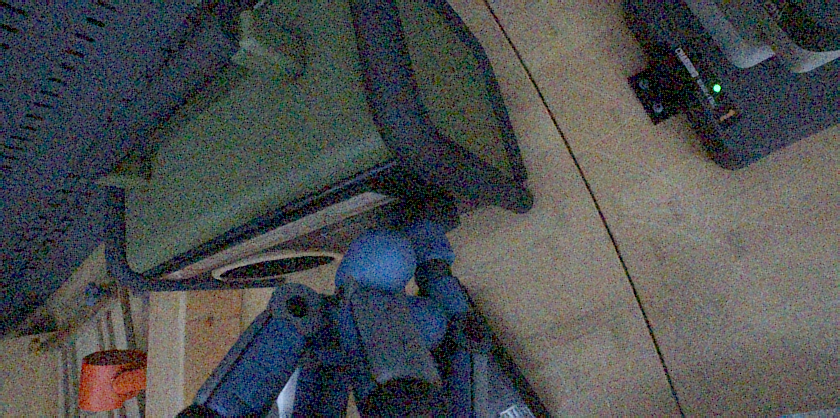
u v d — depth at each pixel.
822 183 0.225
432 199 0.244
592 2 0.317
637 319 0.275
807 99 0.209
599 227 0.297
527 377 0.307
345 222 0.250
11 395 0.722
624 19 0.295
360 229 0.279
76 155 0.478
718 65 0.236
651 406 0.259
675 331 0.260
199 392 0.102
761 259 0.238
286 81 0.194
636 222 0.284
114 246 0.268
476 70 0.316
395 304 0.126
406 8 0.208
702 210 0.262
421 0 0.242
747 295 0.239
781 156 0.238
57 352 0.800
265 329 0.126
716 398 0.239
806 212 0.227
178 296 0.398
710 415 0.239
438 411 0.087
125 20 0.341
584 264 0.299
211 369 0.424
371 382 0.094
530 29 0.342
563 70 0.324
